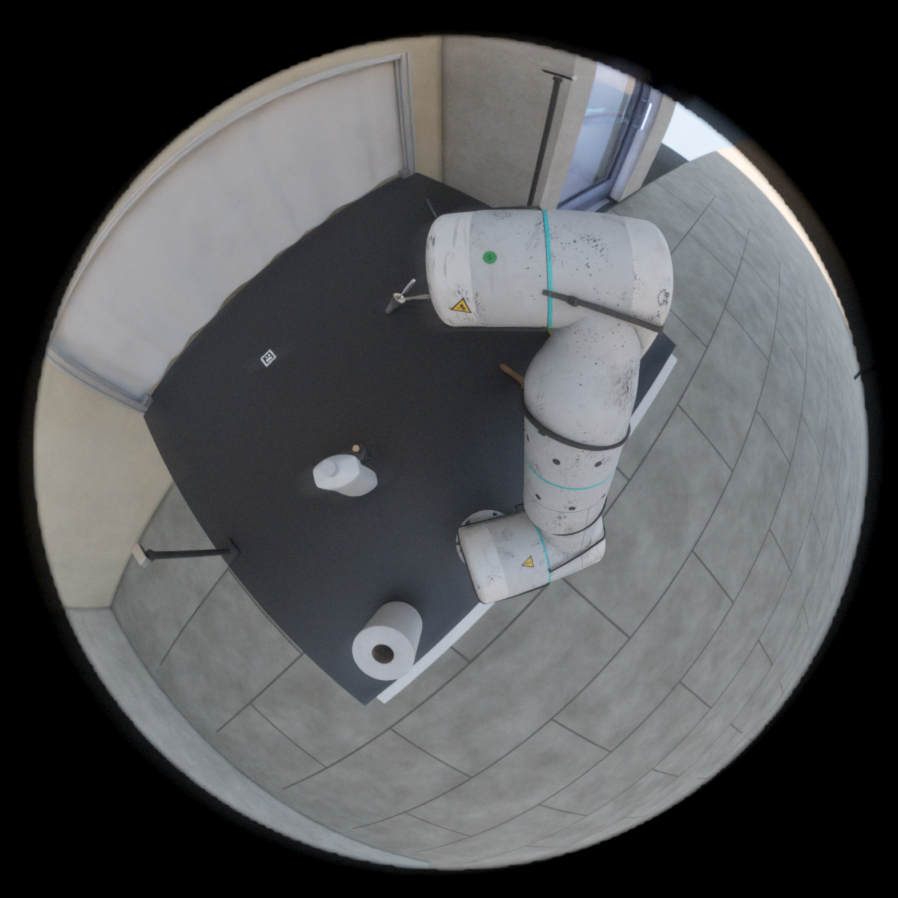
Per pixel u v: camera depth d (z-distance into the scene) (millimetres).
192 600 1483
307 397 939
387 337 977
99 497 1052
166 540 1546
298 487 889
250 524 866
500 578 449
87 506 969
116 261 465
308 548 858
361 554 858
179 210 560
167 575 1503
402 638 605
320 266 1037
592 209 2054
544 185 1201
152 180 331
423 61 653
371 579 846
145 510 1485
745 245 2159
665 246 176
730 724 1251
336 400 938
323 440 915
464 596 840
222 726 1298
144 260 574
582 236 189
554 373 271
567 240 192
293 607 824
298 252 1054
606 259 188
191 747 1020
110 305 550
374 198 1114
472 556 457
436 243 214
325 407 934
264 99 377
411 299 1004
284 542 859
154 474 1424
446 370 957
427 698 1425
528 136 984
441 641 818
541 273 205
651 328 209
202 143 396
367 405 935
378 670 589
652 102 870
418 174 1150
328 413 930
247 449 908
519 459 910
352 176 990
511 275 211
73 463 784
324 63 410
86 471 897
